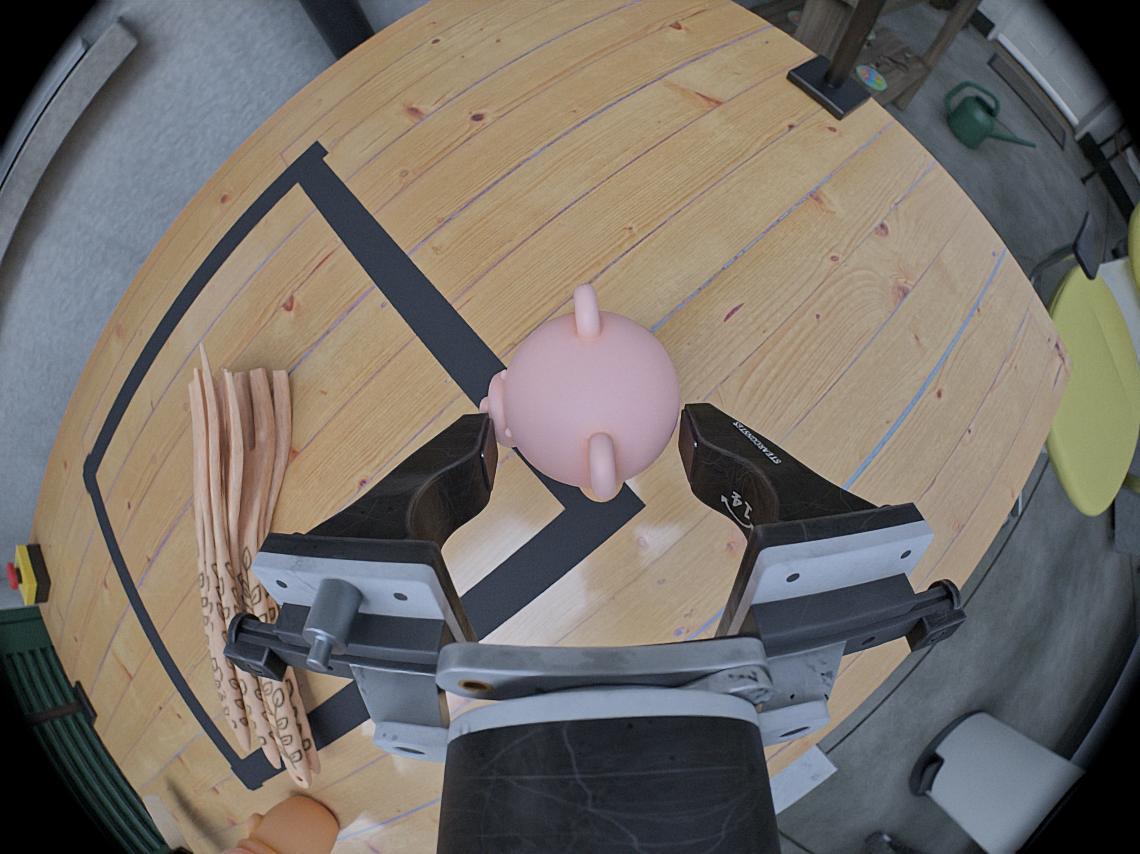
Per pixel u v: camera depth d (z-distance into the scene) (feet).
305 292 0.961
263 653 0.256
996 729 2.299
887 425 0.829
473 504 0.438
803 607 0.261
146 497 0.946
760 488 0.369
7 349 0.919
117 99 0.807
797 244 0.888
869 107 0.921
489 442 0.461
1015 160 3.487
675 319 0.888
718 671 0.205
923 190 0.882
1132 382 1.396
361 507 0.352
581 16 1.016
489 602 0.850
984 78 3.677
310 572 0.254
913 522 0.254
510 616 0.844
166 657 0.885
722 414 0.452
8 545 1.272
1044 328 0.808
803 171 0.908
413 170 0.977
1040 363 0.800
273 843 0.561
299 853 0.584
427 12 1.073
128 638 0.904
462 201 0.954
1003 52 3.728
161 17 0.675
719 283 0.890
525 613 0.843
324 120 1.035
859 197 0.891
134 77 0.803
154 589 0.912
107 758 1.296
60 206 0.878
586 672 0.202
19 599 1.333
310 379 0.933
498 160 0.961
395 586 0.255
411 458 0.413
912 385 0.833
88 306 1.383
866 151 0.904
